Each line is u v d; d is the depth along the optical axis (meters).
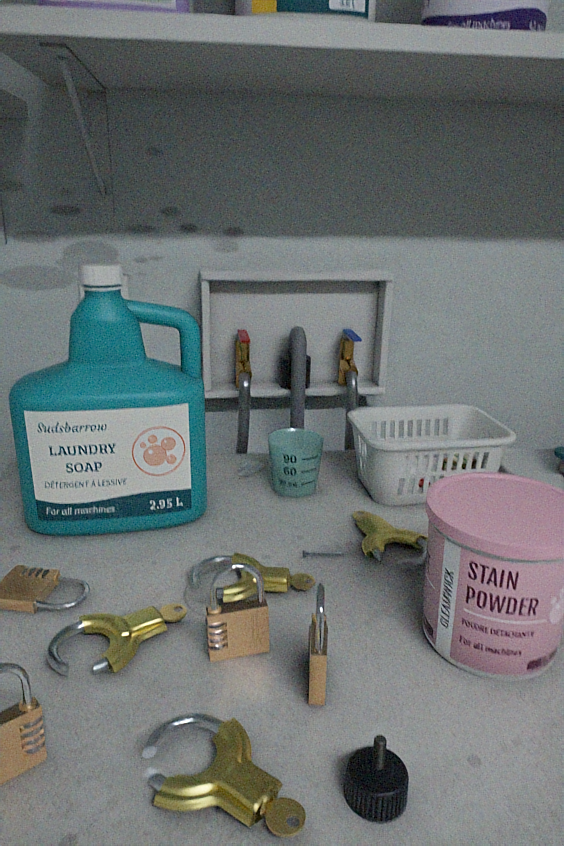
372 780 0.390
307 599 0.597
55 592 0.601
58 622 0.559
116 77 0.744
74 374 0.660
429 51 0.585
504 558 0.459
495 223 0.948
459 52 0.588
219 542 0.691
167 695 0.481
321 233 0.922
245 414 0.917
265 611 0.511
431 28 0.578
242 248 0.916
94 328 0.650
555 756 0.434
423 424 0.866
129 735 0.445
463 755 0.434
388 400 1.028
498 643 0.486
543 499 0.521
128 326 0.662
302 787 0.408
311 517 0.748
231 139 0.864
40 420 0.645
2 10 0.533
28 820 0.384
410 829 0.383
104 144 0.843
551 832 0.382
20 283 0.895
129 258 0.902
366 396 1.021
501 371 1.034
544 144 0.917
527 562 0.456
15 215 0.864
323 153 0.884
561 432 1.088
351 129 0.878
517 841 0.377
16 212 0.863
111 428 0.658
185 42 0.561
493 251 0.963
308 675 0.503
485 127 0.899
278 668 0.510
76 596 0.595
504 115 0.896
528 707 0.475
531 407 1.064
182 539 0.696
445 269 0.964
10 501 0.773
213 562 0.635
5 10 0.534
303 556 0.662
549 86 0.753
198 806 0.384
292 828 0.372
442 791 0.407
